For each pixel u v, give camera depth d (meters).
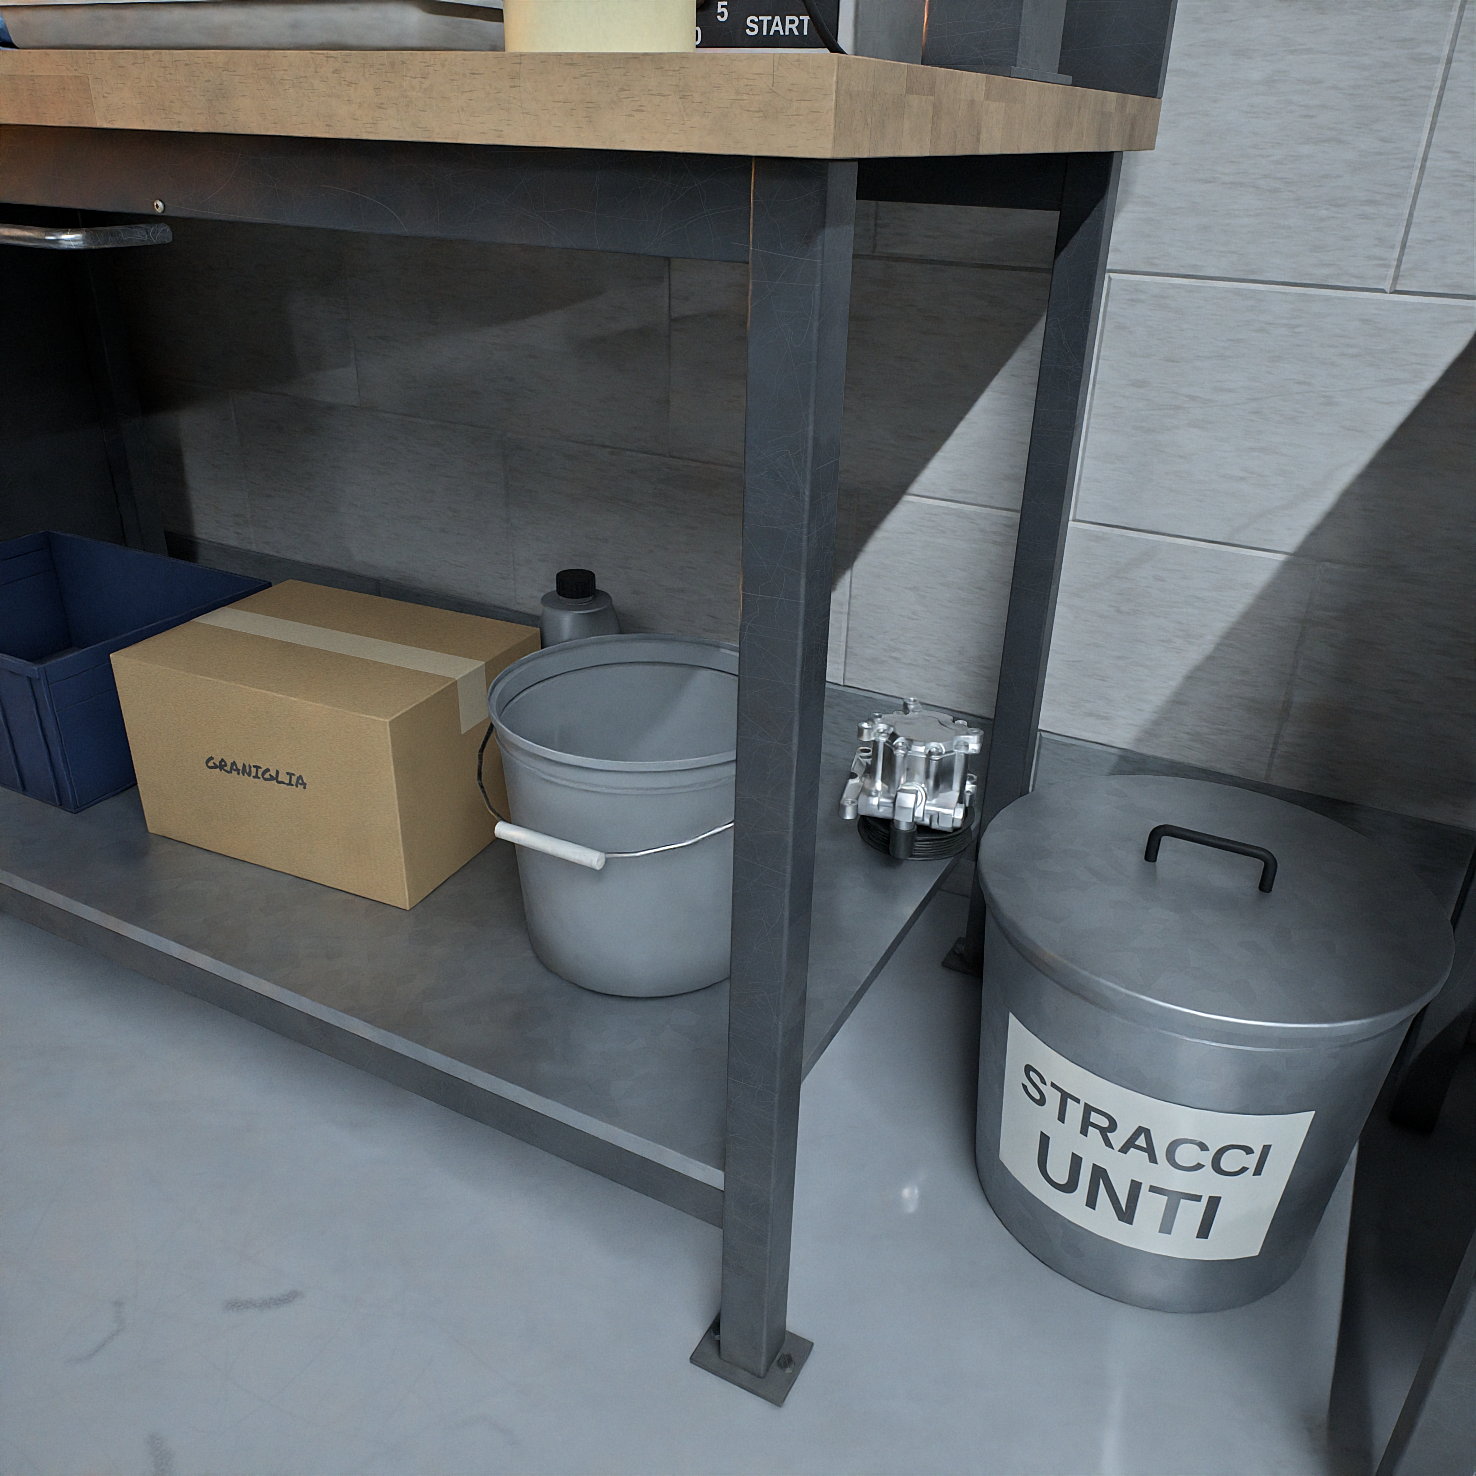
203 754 1.202
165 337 1.854
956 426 1.344
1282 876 1.012
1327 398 1.167
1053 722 1.425
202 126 0.687
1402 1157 1.194
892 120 0.582
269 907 1.173
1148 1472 0.907
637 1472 0.897
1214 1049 0.881
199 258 1.760
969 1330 1.010
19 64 0.733
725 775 0.972
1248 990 0.882
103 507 1.816
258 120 0.668
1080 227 1.080
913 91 0.596
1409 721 1.245
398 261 1.602
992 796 1.339
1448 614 1.191
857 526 1.445
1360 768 1.285
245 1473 0.888
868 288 1.330
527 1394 0.949
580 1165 0.968
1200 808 1.115
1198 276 1.179
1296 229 1.126
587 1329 1.001
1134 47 1.044
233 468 1.894
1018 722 1.291
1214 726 1.339
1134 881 1.000
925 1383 0.966
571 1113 0.948
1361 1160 1.189
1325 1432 0.938
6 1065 1.257
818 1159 1.172
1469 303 1.089
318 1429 0.919
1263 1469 0.911
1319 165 1.099
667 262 1.430
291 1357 0.972
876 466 1.405
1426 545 1.177
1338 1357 0.996
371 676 1.167
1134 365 1.235
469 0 0.670
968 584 1.408
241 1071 1.258
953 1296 1.039
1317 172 1.102
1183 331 1.203
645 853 0.956
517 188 0.662
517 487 1.655
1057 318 1.118
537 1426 0.926
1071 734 1.421
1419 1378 0.793
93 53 0.703
